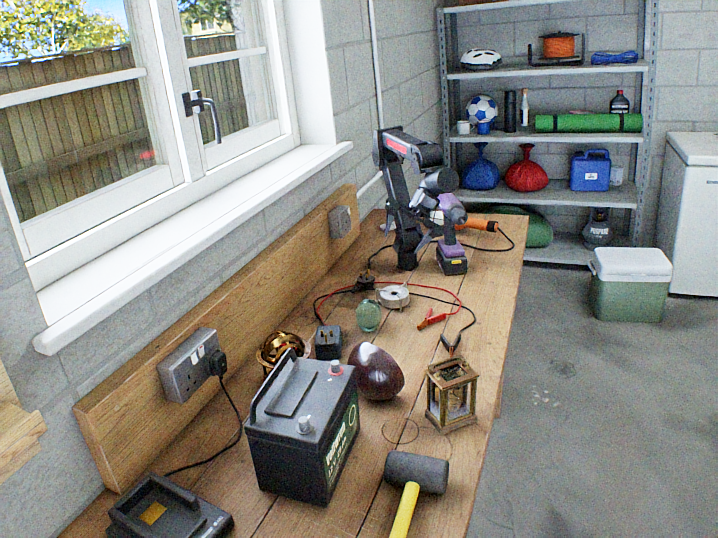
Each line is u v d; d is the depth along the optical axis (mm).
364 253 1669
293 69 1681
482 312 1231
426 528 704
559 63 2754
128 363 897
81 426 803
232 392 1087
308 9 1571
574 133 2789
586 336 2405
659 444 1695
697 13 2493
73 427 808
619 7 2698
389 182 1472
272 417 778
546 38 2730
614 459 1686
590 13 2792
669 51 2646
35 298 737
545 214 3403
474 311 1241
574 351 2316
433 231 1217
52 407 770
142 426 887
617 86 2872
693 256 2420
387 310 1313
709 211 2304
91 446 817
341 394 808
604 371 2141
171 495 785
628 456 1683
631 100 2859
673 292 2539
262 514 775
